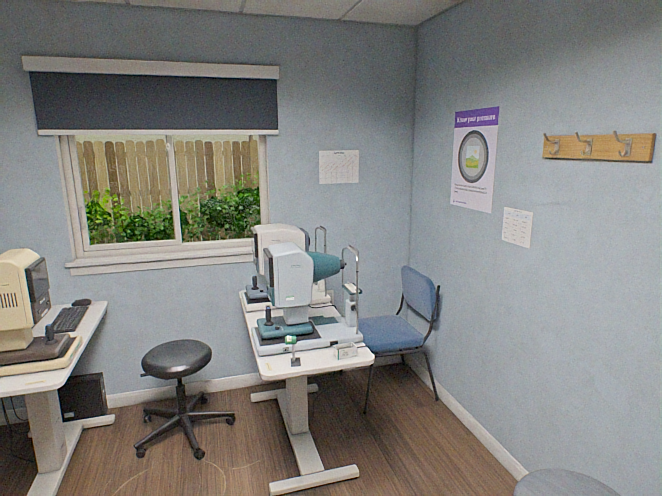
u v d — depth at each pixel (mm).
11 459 2398
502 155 2167
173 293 2821
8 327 1743
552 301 1919
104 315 2536
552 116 1844
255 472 2289
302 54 2720
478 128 2335
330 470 2237
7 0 2252
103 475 2276
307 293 2031
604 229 1643
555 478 1534
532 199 1992
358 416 2751
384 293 3261
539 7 1870
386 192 3085
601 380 1704
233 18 2567
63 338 1938
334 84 2817
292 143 2824
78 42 2378
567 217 1807
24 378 1775
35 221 2509
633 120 1503
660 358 1472
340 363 1916
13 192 2447
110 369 2814
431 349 3023
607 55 1579
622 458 1640
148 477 2260
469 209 2470
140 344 2833
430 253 2939
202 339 2943
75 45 2377
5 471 2310
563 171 1809
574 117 1737
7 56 2304
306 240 2582
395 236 3182
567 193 1798
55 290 2619
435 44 2690
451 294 2720
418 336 2842
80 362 2752
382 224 3131
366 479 2235
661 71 1401
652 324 1490
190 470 2306
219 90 2604
